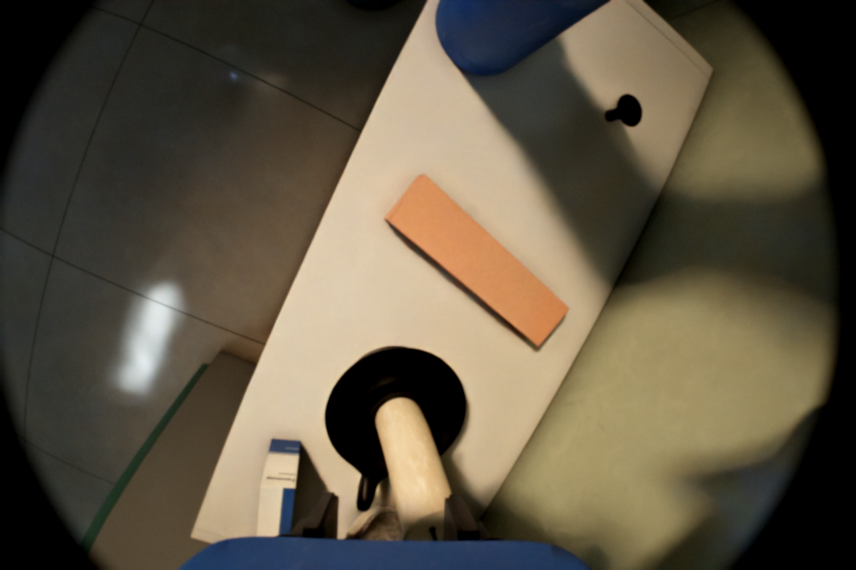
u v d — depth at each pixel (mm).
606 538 299
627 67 364
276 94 849
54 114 745
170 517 460
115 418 928
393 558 82
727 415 255
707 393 277
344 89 877
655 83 375
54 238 805
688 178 378
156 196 841
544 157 367
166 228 861
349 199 338
